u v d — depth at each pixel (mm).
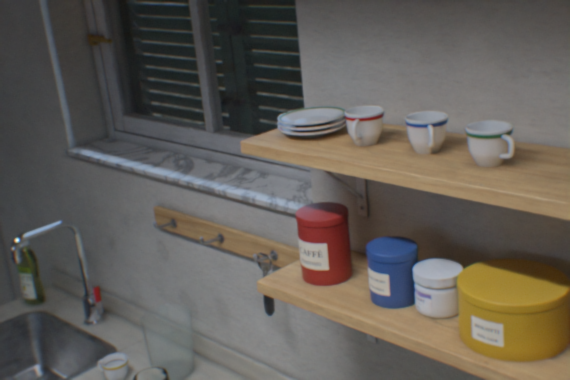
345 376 1672
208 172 1889
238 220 1774
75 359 2236
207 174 1875
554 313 1123
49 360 2351
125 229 2130
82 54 2191
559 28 1131
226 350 1933
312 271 1408
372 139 1267
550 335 1130
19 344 2325
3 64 2327
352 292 1377
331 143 1305
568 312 1153
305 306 1375
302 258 1418
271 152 1320
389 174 1154
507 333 1127
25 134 2365
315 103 1501
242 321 1876
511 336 1126
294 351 1769
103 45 2169
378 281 1305
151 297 2138
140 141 2179
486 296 1137
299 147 1300
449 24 1250
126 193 2073
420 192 1386
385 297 1308
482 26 1212
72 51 2170
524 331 1121
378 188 1452
